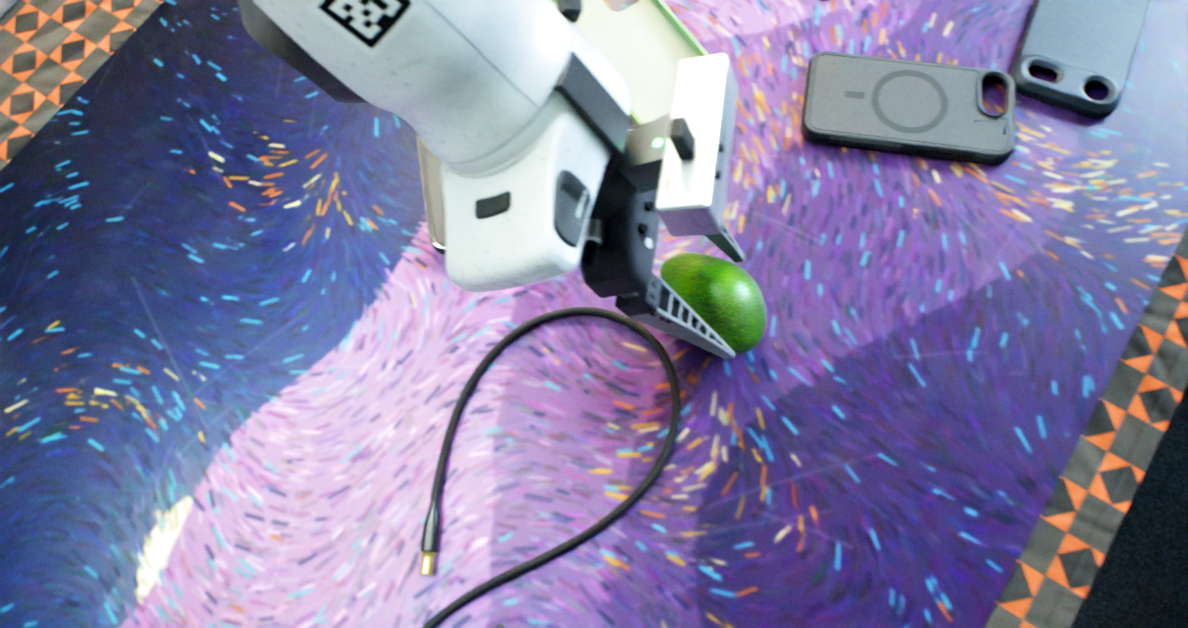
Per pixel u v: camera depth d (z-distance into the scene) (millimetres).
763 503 542
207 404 599
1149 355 552
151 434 595
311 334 610
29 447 600
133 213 658
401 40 315
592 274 444
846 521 533
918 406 553
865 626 511
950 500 531
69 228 659
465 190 388
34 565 571
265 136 671
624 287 441
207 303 626
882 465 543
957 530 525
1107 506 523
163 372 610
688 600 526
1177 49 625
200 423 595
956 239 590
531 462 564
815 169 618
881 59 631
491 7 326
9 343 630
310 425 587
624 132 384
